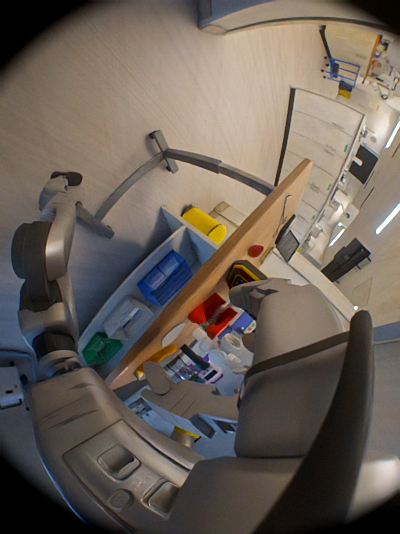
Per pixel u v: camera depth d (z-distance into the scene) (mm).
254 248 252
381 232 1602
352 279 2328
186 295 204
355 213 1519
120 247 978
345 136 759
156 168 793
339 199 5300
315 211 2162
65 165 280
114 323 786
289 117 1138
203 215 1283
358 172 1198
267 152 1581
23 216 181
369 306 1265
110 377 171
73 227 173
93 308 996
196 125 708
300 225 2687
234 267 247
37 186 195
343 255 2479
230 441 583
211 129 816
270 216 255
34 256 73
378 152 1816
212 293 277
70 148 244
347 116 508
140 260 1256
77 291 758
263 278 228
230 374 974
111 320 795
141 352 188
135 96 274
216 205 1646
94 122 246
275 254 1406
